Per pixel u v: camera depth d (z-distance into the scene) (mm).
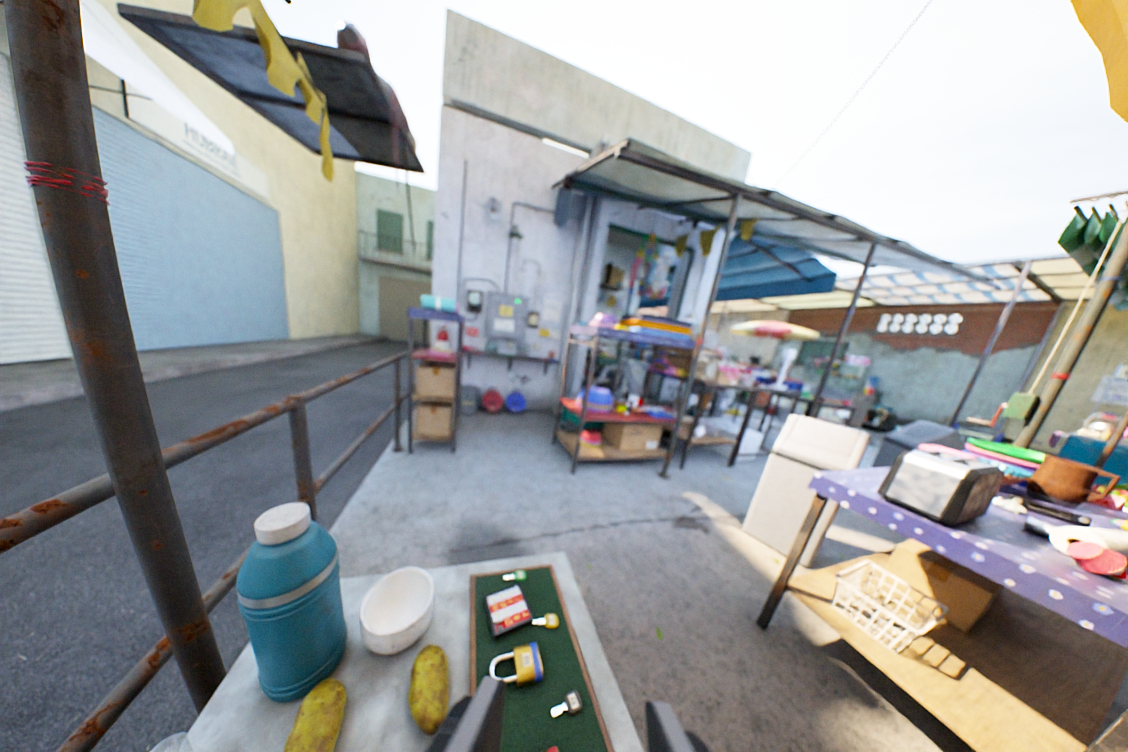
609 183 2226
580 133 2920
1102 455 2211
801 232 2539
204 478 1476
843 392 4661
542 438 2770
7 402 1803
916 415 5255
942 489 664
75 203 255
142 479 337
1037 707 672
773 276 4987
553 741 339
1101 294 1059
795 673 915
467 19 2383
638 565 1315
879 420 5621
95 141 261
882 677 924
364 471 1778
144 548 353
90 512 1133
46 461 1387
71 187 250
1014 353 4215
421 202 10050
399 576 488
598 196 2886
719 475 2456
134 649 724
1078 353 1112
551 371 3619
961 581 905
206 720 314
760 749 714
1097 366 3529
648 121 3080
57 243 253
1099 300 1064
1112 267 1035
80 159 252
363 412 2806
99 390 296
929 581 973
